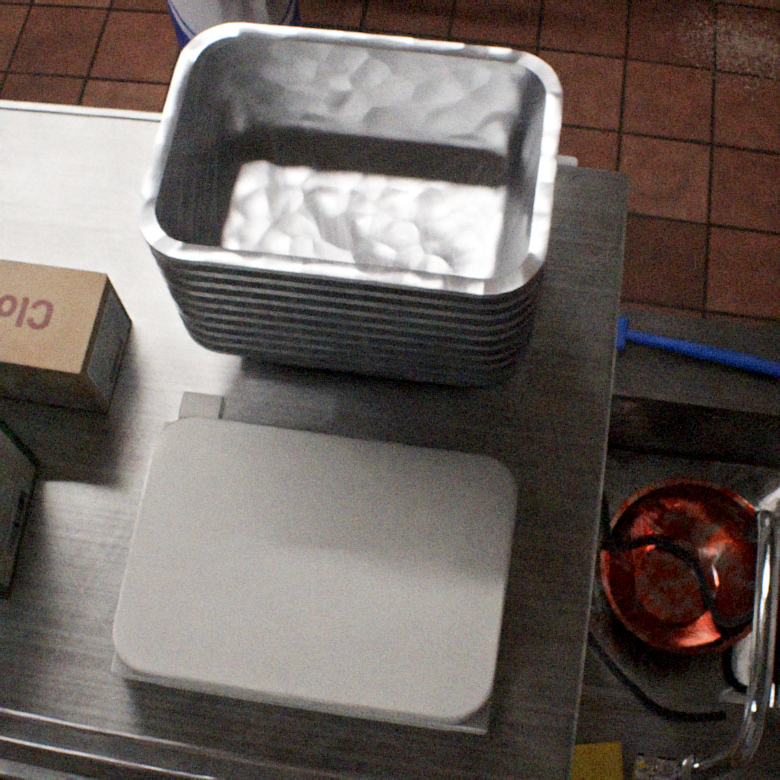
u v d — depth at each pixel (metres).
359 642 0.541
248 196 0.564
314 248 0.553
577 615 0.581
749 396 1.471
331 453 0.574
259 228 0.558
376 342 0.543
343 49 0.531
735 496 1.514
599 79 2.723
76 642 0.584
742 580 1.540
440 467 0.569
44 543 0.603
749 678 1.023
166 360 0.638
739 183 2.613
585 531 0.596
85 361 0.583
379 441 0.576
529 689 0.569
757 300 2.507
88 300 0.591
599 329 0.635
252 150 0.574
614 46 2.756
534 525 0.598
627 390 1.481
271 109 0.568
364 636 0.542
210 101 0.547
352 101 0.556
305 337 0.548
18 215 0.674
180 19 2.400
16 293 0.594
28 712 0.572
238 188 0.566
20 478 0.594
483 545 0.555
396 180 0.565
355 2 2.827
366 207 0.560
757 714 1.012
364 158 0.570
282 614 0.547
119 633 0.546
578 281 0.646
